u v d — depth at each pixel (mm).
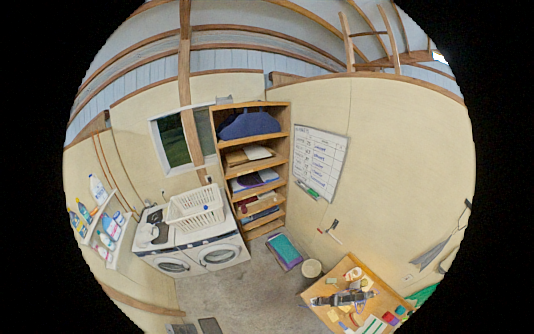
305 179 1196
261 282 1161
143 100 715
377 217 552
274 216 1774
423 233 210
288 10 605
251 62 1279
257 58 1280
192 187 1475
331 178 883
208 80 1037
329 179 905
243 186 1376
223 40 893
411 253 249
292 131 1201
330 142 809
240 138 1051
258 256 1542
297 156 1222
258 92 1385
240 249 1187
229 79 1145
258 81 1314
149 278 496
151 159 1034
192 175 1415
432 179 203
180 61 751
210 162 1499
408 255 266
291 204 1621
